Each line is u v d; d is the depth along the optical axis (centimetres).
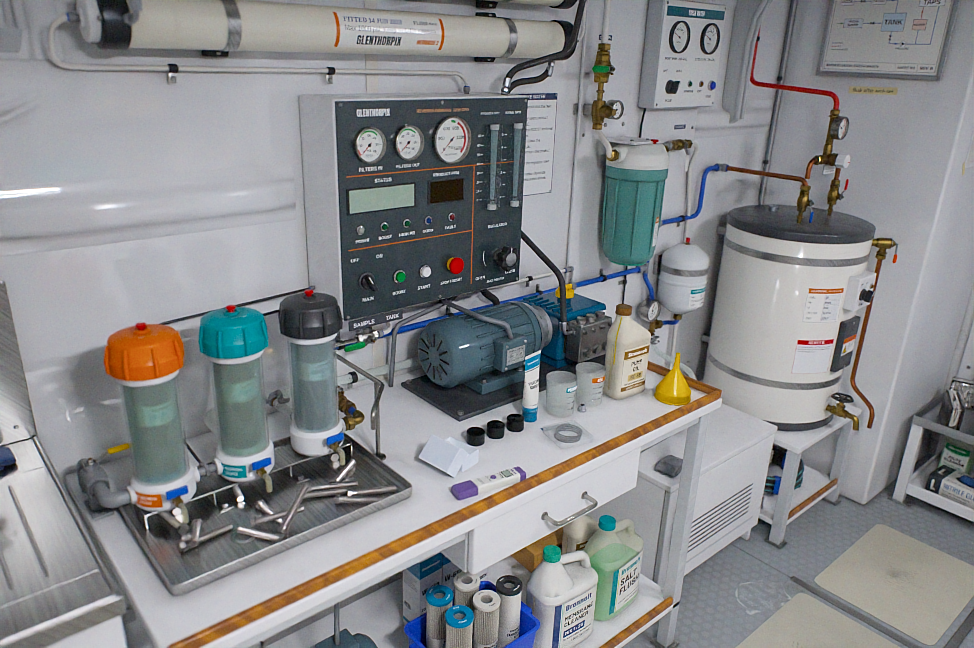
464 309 175.6
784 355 241.1
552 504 148.3
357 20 141.4
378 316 160.9
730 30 239.5
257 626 106.8
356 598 202.9
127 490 124.5
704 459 219.5
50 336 132.6
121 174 132.4
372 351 181.5
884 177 249.3
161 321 145.0
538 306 191.3
